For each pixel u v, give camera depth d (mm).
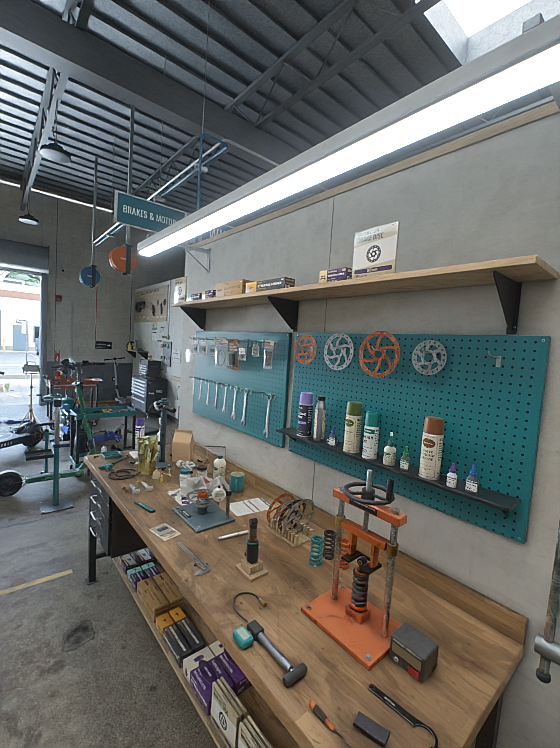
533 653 1011
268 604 1122
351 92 4238
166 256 9886
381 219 1408
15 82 4440
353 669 907
